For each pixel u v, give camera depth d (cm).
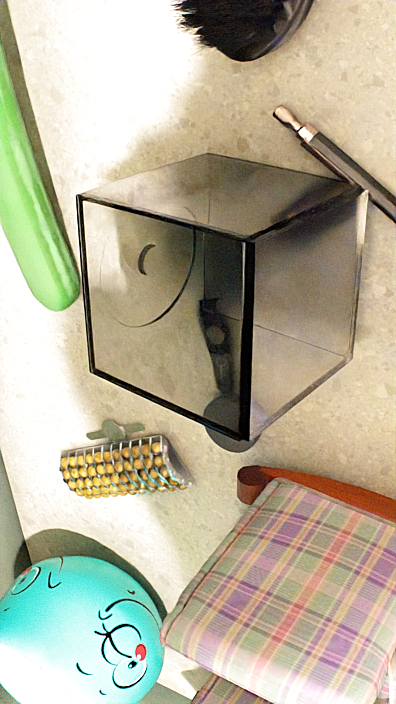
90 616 47.0
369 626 29.0
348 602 30.1
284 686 27.3
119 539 52.0
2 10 33.8
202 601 30.6
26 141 34.4
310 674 27.4
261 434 38.2
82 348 43.4
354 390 34.4
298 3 24.2
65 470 49.1
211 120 31.1
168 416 42.4
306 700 26.9
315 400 35.9
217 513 44.5
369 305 31.6
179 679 58.8
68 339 43.7
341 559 32.1
